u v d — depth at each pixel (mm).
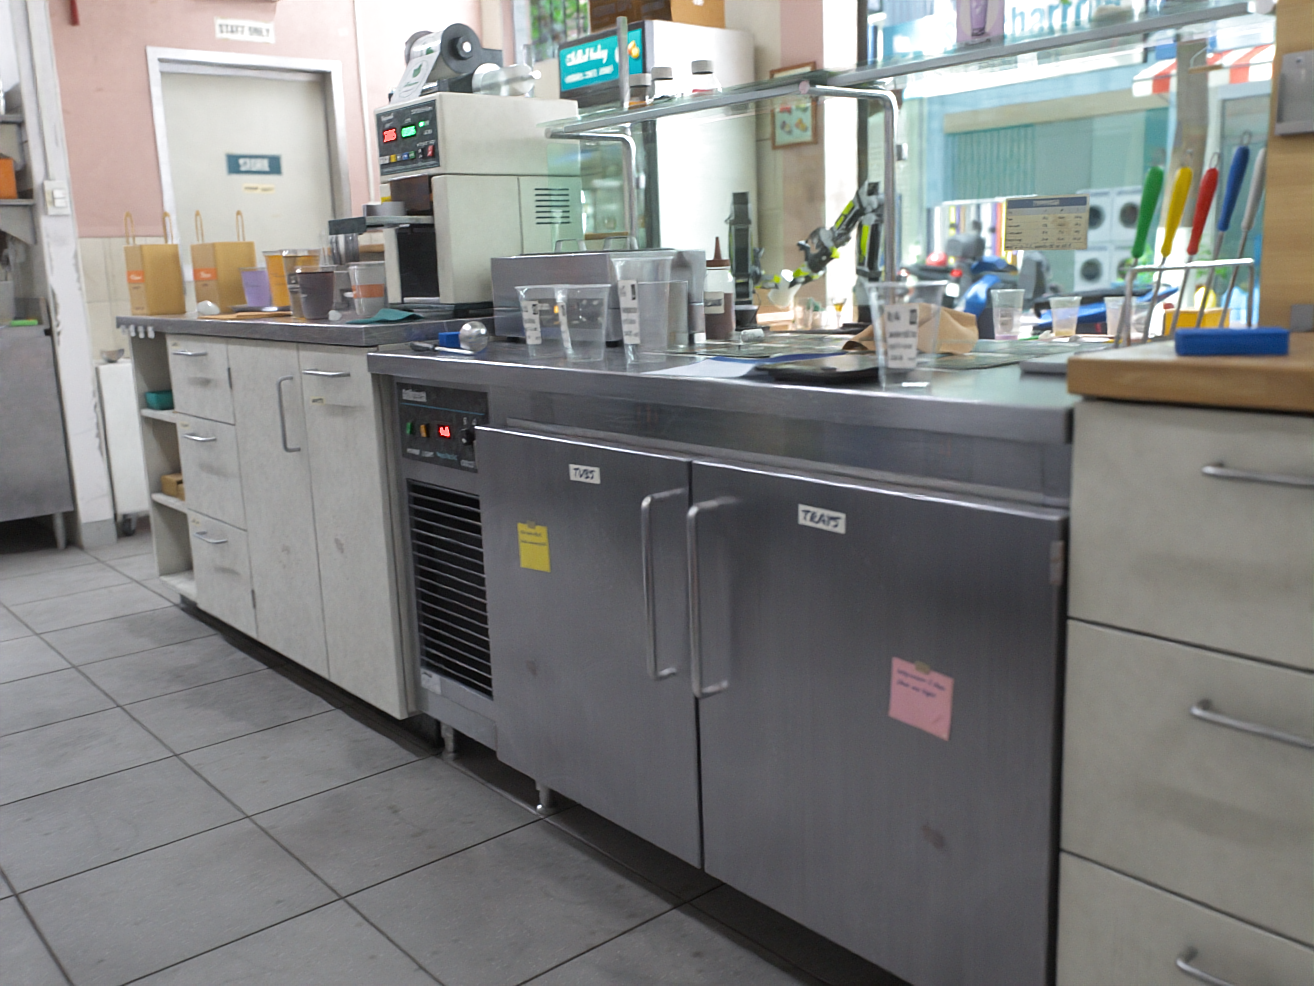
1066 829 1251
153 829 2203
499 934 1815
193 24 5764
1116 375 1119
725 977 1685
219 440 3012
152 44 5656
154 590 3878
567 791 1982
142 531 4782
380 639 2465
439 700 2380
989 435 1237
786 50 5071
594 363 1857
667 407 1698
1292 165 1329
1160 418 1103
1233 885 1118
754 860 1638
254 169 6163
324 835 2154
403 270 2636
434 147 2426
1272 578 1047
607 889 1932
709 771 1683
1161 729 1150
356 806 2265
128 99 5617
